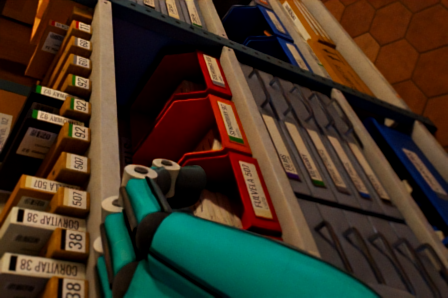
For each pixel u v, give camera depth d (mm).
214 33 1051
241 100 858
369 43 1604
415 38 1441
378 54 1555
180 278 76
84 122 651
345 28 1736
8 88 1007
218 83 897
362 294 65
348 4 1765
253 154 771
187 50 1039
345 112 1060
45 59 882
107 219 113
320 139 912
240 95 867
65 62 786
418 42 1426
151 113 1081
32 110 618
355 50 1525
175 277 77
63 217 509
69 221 509
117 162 557
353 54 1527
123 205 108
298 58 1223
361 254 686
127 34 989
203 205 730
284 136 858
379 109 1201
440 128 1269
